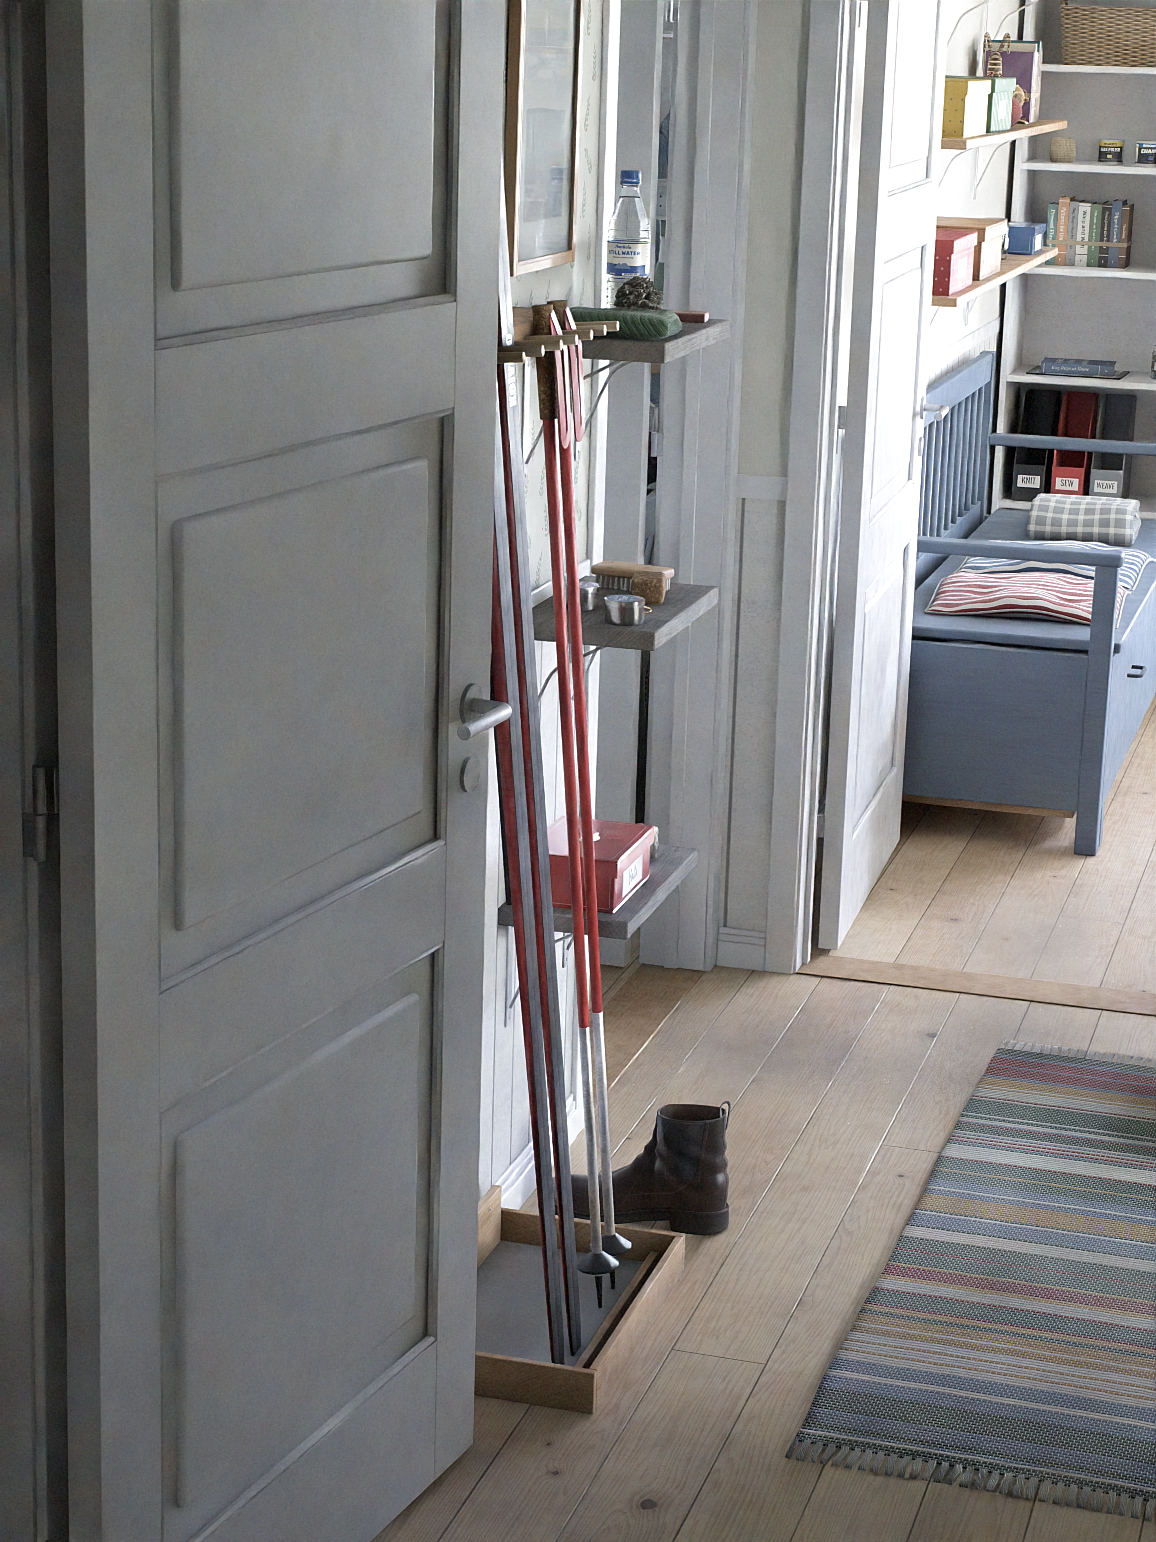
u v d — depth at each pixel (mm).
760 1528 3578
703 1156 4402
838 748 5695
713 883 5620
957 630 6563
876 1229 4475
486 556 3444
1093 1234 4469
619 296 4264
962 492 7950
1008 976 5679
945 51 6145
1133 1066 5201
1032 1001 5545
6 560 2699
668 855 4578
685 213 5327
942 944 5878
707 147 5277
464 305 3307
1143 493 8947
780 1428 3833
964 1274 4311
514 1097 4470
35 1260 2874
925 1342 4084
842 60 5246
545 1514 3596
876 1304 4200
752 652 5548
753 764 5599
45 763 2768
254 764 3010
